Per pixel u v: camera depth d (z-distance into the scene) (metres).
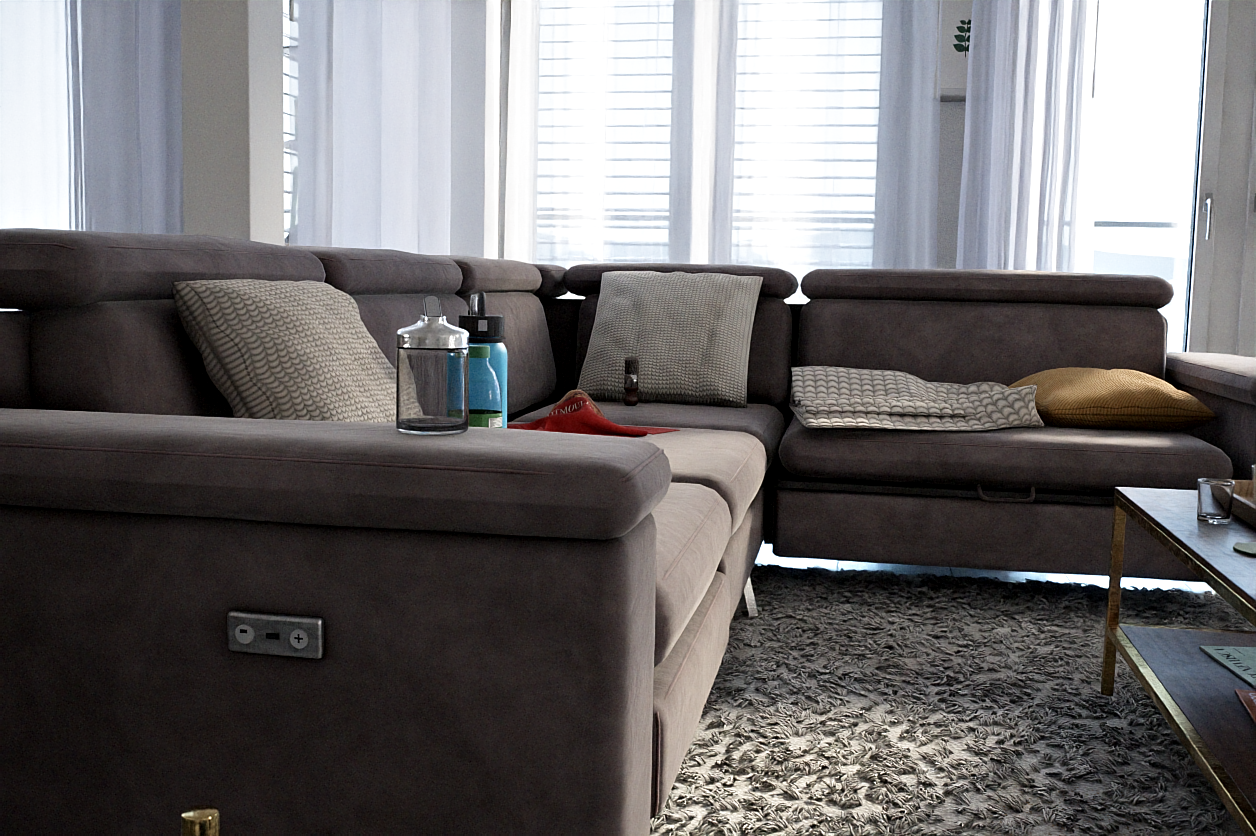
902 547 2.799
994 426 2.810
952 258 4.117
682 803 1.777
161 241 1.674
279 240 2.714
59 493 1.229
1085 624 2.773
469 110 4.131
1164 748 2.022
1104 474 2.697
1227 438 2.855
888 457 2.783
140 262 1.590
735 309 3.347
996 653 2.522
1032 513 2.734
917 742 2.033
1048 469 2.717
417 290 2.608
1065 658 2.513
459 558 1.175
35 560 1.265
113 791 1.277
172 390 1.602
